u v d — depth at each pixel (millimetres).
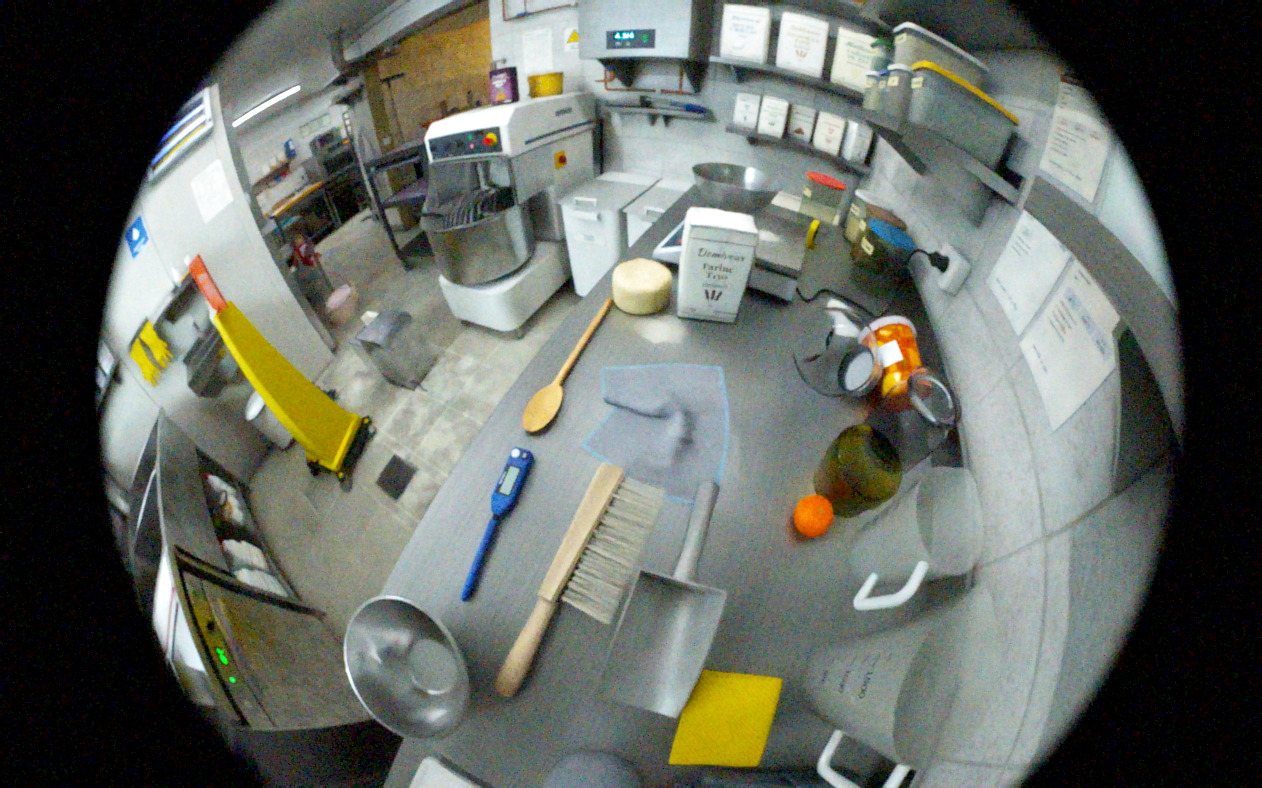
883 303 678
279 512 1075
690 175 1656
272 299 1114
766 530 380
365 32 880
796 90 1045
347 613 886
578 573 324
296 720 209
